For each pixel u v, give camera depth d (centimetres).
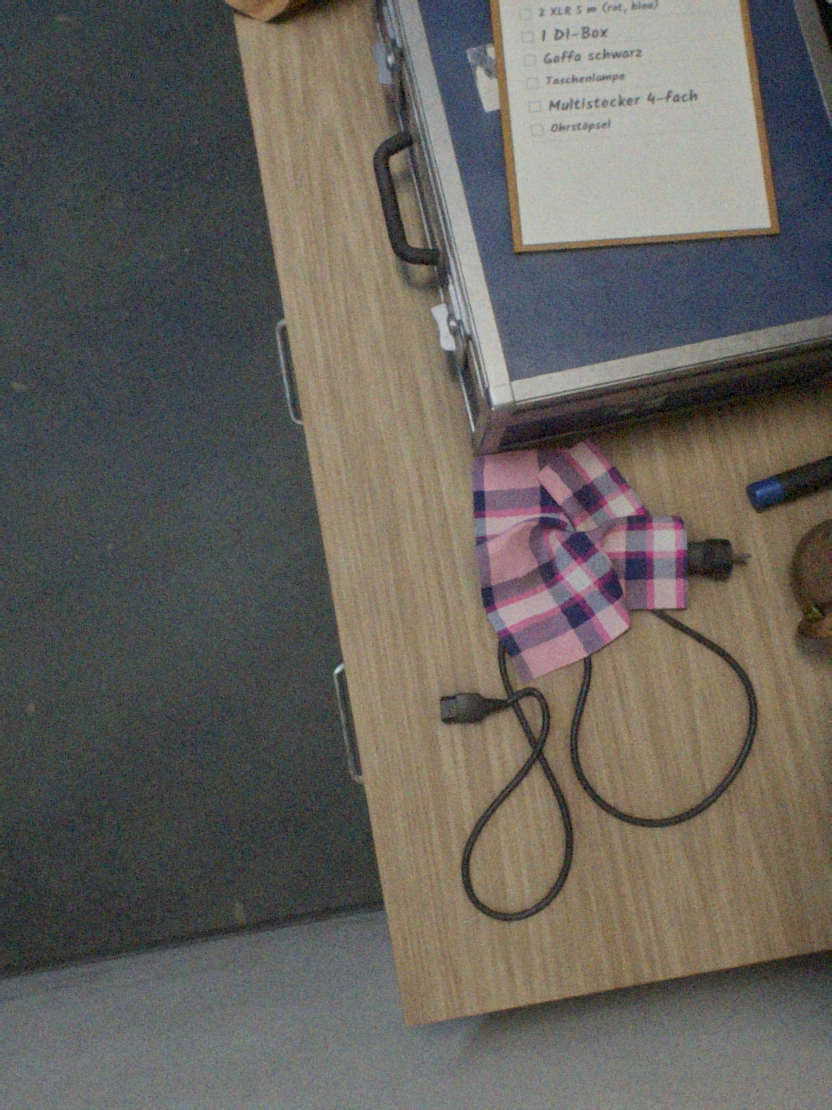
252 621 183.1
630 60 83.8
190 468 187.6
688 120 83.0
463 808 92.2
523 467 96.8
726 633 94.3
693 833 91.6
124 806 178.3
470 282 81.5
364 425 97.9
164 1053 115.6
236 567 184.6
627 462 97.0
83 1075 113.0
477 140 83.7
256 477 187.2
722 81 83.5
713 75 83.5
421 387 98.4
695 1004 101.2
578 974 89.9
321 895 175.6
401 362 98.8
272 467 187.4
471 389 91.5
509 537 92.0
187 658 182.2
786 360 84.7
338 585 95.5
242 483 187.0
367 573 95.6
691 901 90.7
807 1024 91.5
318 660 181.9
